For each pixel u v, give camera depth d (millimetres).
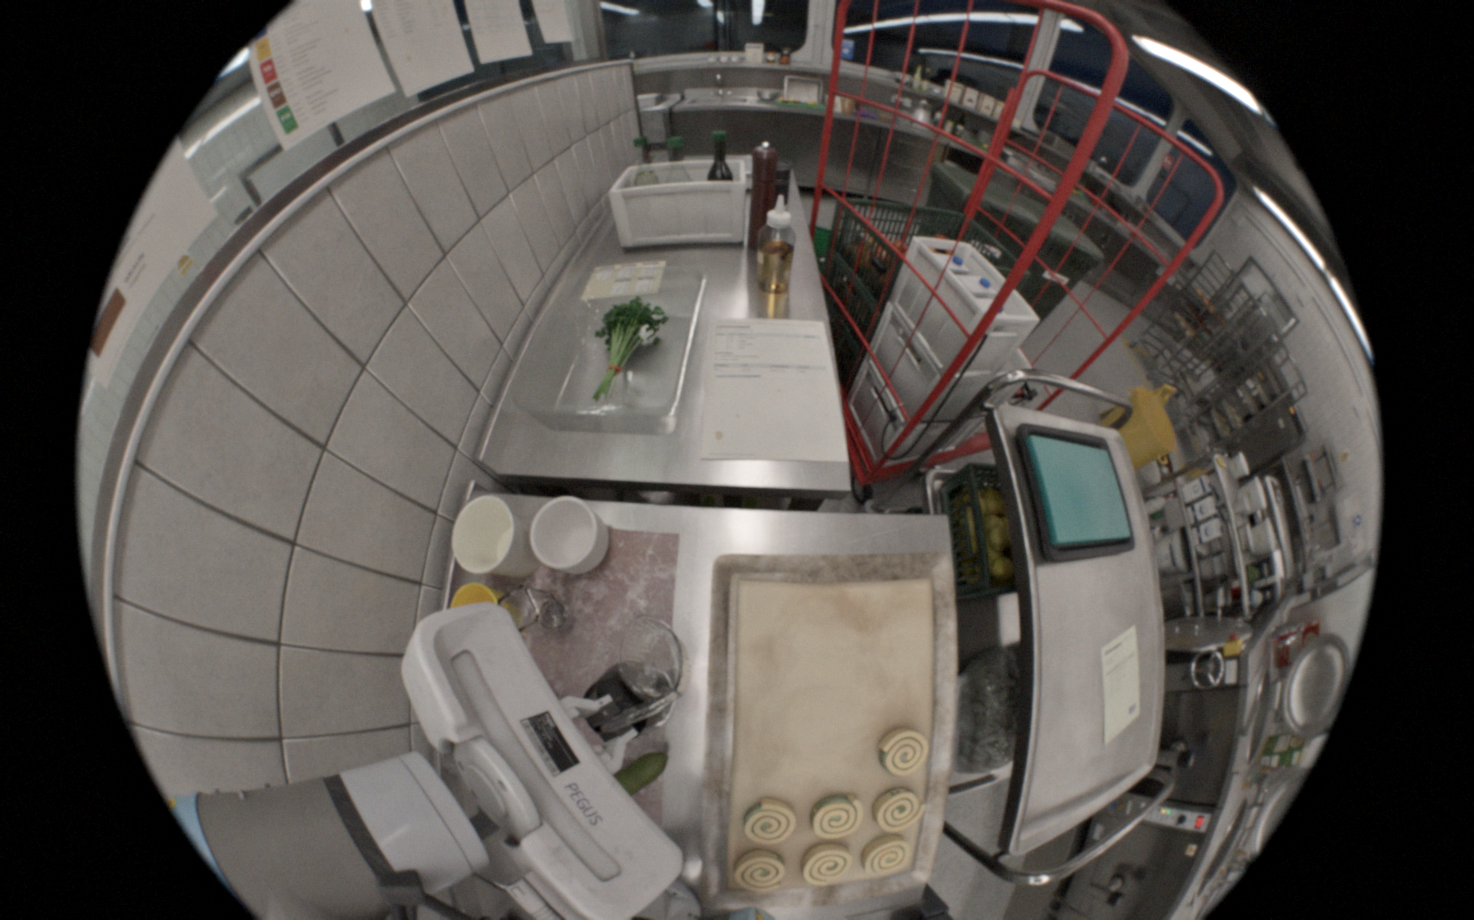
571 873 81
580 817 112
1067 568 438
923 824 283
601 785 137
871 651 395
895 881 239
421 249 285
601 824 116
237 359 89
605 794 134
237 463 103
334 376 210
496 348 505
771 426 529
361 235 187
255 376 113
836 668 388
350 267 190
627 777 304
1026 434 511
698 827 303
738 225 689
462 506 427
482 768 102
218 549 78
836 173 2237
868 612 415
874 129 1775
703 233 716
